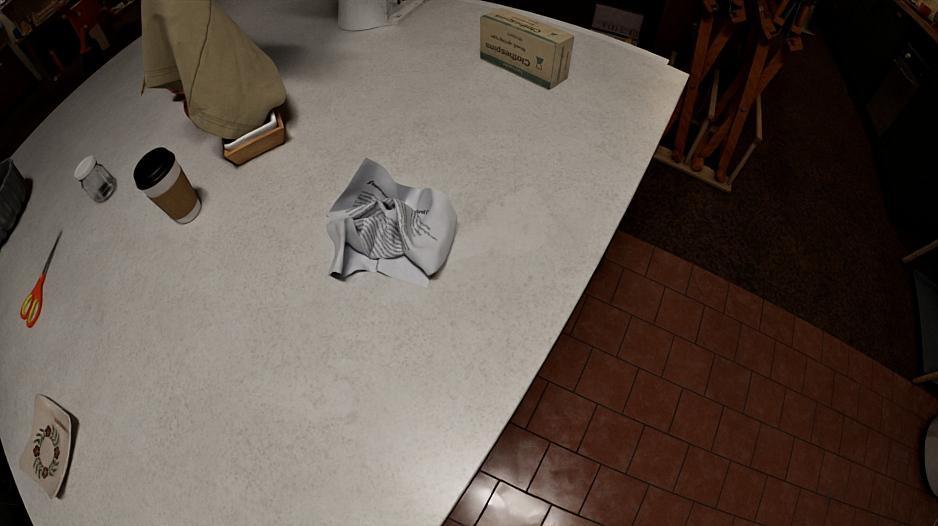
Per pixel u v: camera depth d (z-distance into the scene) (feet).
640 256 4.204
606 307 3.902
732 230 4.436
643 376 3.555
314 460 1.067
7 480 0.926
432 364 1.231
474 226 1.489
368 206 1.393
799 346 3.676
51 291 1.301
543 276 1.391
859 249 4.396
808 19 8.340
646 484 3.065
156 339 1.225
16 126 6.834
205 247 1.435
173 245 1.440
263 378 1.184
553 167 1.648
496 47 1.933
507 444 3.257
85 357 1.155
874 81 5.609
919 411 3.151
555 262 1.419
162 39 1.128
